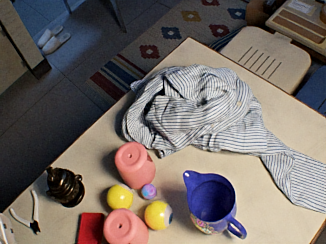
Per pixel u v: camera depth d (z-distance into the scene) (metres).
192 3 2.318
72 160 0.847
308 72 1.610
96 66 2.132
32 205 0.791
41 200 0.795
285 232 0.643
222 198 0.695
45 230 0.745
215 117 0.700
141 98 0.785
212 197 0.703
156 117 0.761
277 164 0.712
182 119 0.721
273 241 0.638
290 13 1.399
